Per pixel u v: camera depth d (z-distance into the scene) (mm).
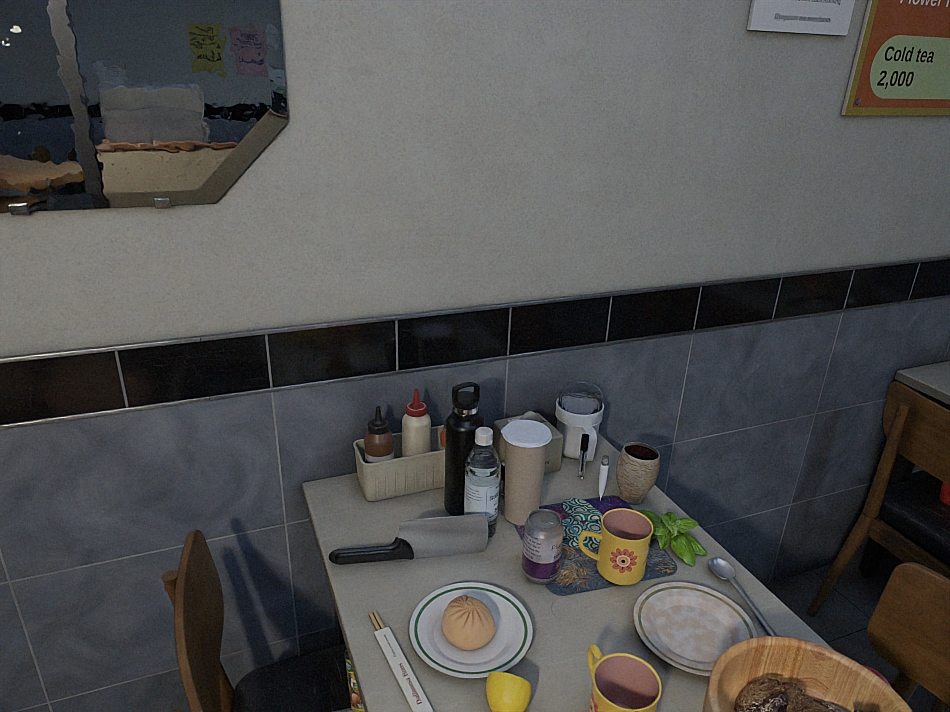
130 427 1235
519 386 1531
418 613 1071
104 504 1274
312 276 1260
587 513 1318
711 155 1490
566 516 1331
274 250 1215
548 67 1272
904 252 1856
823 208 1678
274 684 1294
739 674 931
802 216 1662
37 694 1378
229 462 1336
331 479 1424
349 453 1432
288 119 1139
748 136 1507
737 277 1661
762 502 2048
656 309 1593
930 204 1819
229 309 1226
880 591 2227
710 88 1422
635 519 1190
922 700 1848
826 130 1584
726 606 1109
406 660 1001
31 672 1354
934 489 1966
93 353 1161
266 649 1555
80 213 1078
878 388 2042
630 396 1672
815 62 1497
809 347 1851
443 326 1397
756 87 1464
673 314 1619
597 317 1537
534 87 1278
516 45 1234
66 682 1392
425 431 1354
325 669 1328
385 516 1317
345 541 1246
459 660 1006
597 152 1381
